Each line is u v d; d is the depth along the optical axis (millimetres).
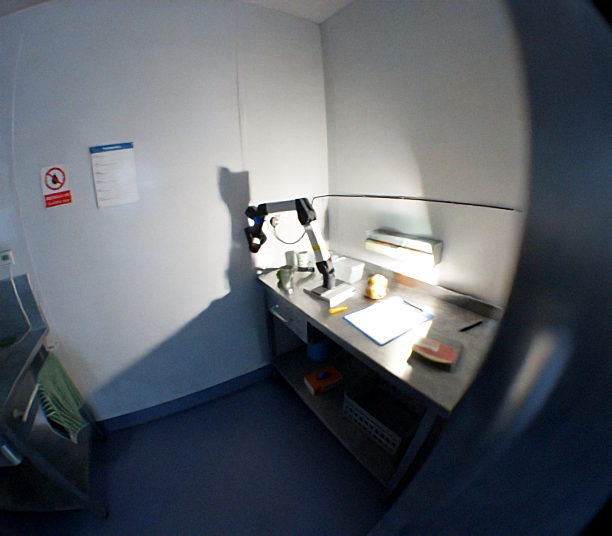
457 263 942
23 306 781
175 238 1172
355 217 1451
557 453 106
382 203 1248
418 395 549
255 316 1558
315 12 1085
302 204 1075
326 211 1653
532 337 147
